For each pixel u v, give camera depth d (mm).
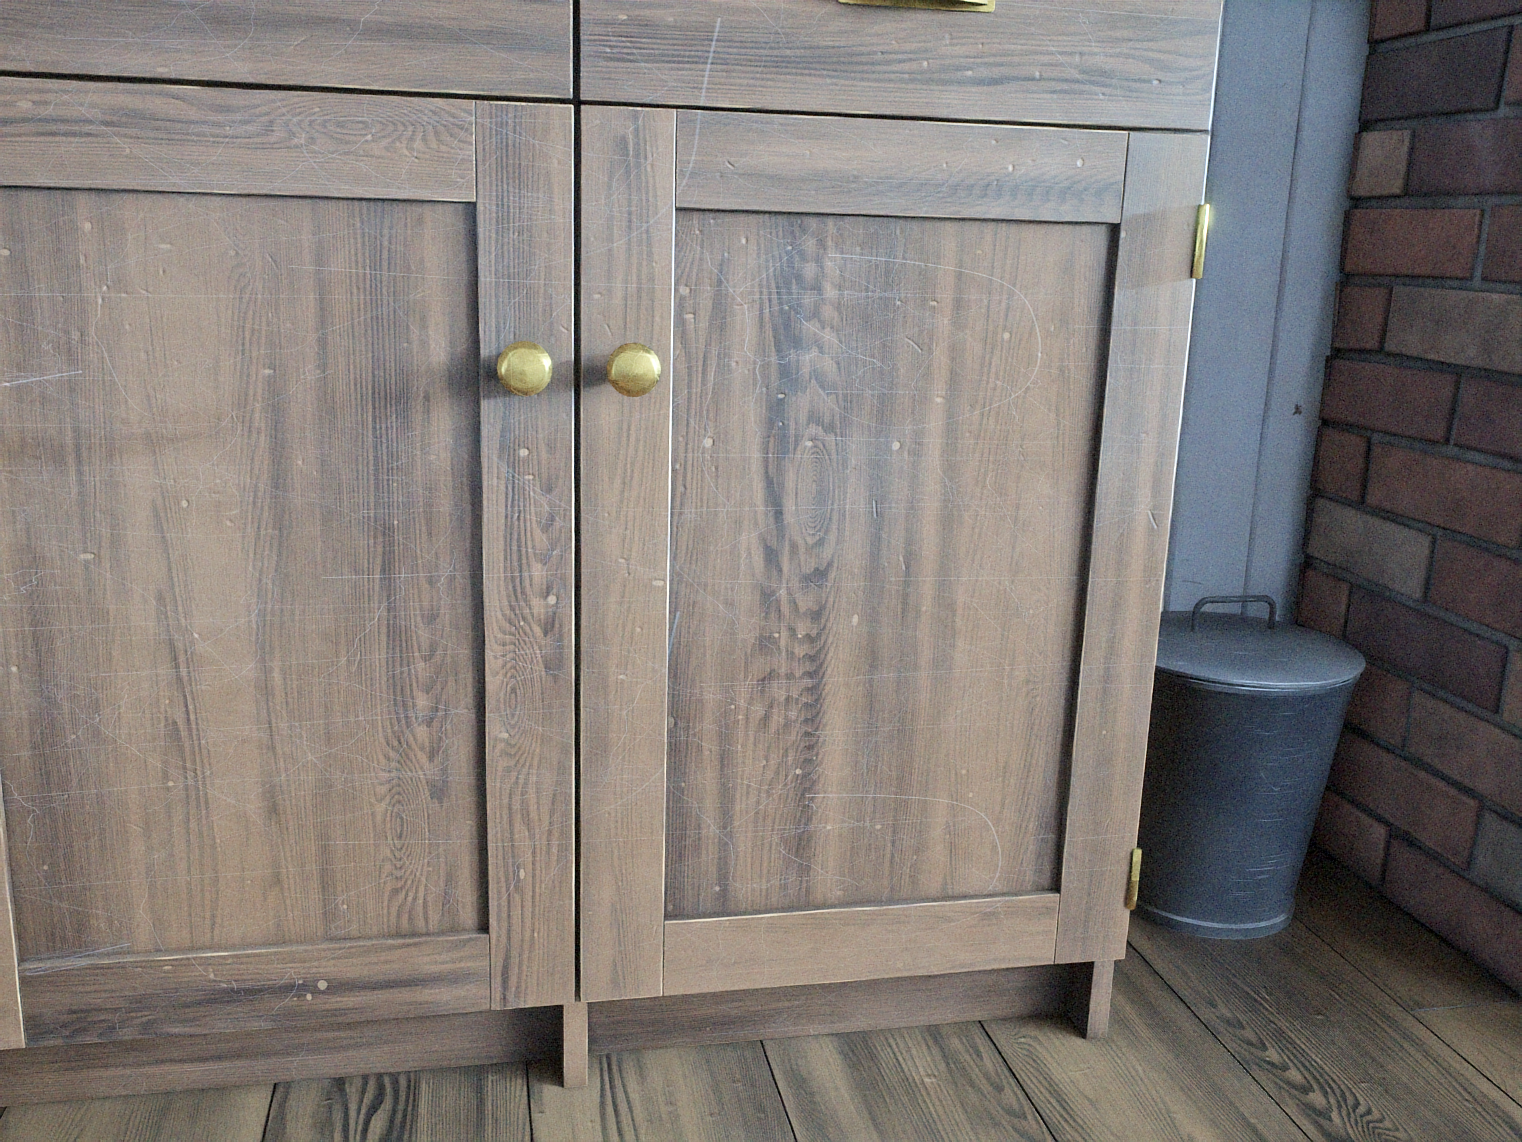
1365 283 1398
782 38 865
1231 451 1493
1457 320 1258
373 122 830
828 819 1011
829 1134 991
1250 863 1264
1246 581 1539
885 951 1038
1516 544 1194
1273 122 1414
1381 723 1378
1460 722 1266
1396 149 1336
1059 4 895
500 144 847
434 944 965
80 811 901
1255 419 1490
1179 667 1226
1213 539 1515
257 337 853
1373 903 1368
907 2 873
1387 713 1368
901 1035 1116
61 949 921
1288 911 1317
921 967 1048
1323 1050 1114
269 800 925
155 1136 966
